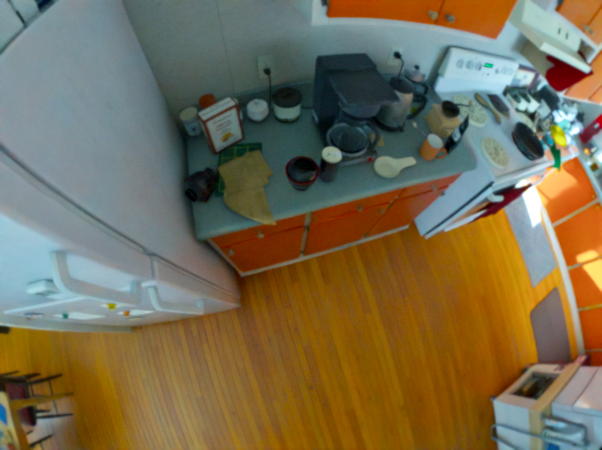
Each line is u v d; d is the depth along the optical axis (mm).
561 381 780
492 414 1200
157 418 1283
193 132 993
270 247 1264
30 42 156
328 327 1574
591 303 1178
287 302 1639
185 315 1290
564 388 721
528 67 1025
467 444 1124
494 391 1283
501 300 1576
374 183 939
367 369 1456
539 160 1027
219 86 950
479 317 1541
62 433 1073
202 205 907
